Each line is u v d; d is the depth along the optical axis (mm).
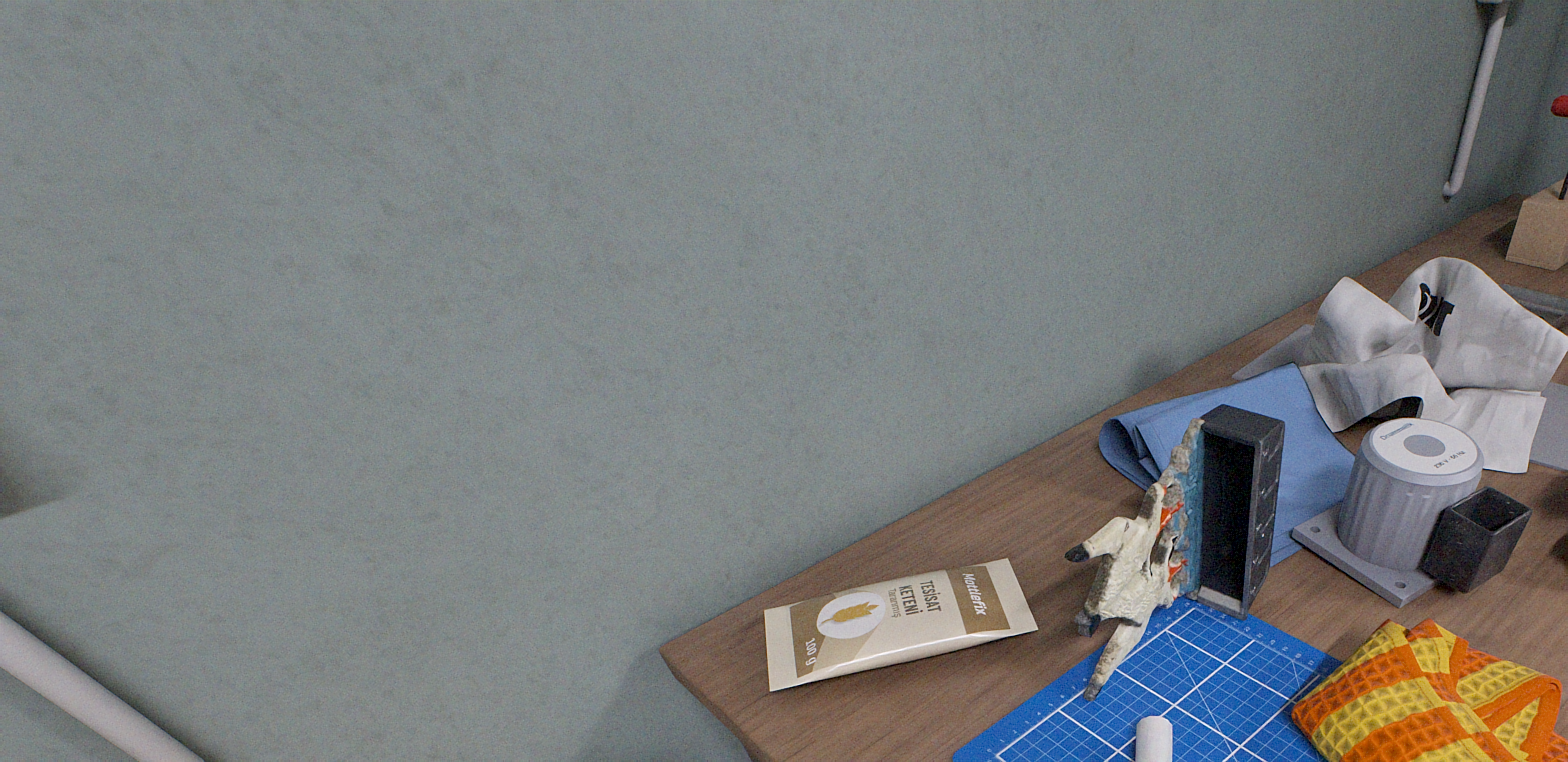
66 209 302
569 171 399
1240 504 516
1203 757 457
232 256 336
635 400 473
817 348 535
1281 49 693
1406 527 526
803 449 565
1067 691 497
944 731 483
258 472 375
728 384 506
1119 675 504
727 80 426
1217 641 522
